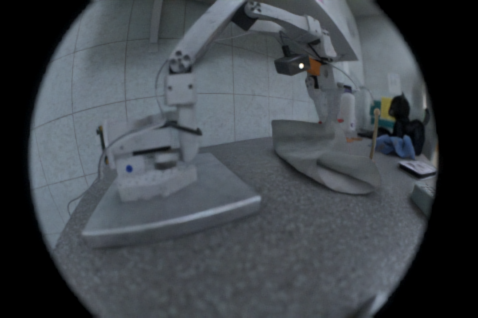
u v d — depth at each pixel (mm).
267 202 147
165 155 151
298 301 50
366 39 1157
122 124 118
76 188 218
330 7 638
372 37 1049
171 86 120
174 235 100
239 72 397
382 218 87
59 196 183
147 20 219
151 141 136
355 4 835
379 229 77
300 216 120
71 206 209
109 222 84
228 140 434
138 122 129
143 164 141
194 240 101
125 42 213
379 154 279
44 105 122
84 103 199
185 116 136
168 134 142
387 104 934
